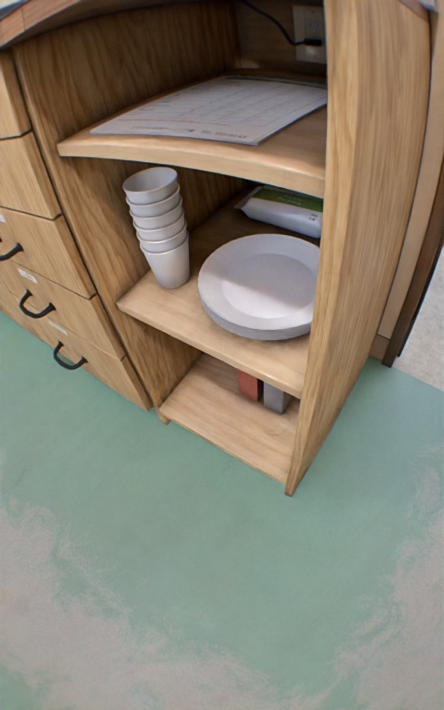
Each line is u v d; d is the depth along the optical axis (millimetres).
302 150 253
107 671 553
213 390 853
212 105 340
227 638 606
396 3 138
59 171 371
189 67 435
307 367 380
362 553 687
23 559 716
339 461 817
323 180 226
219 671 558
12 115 281
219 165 264
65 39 251
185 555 724
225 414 816
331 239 245
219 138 274
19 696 454
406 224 606
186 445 876
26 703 442
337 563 682
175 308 551
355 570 667
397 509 731
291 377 466
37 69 255
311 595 648
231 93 372
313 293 516
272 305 508
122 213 498
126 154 305
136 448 880
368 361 963
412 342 985
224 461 845
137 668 563
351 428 860
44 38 228
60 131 339
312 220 586
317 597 643
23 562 711
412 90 272
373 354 960
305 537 725
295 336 483
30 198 401
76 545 742
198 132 285
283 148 257
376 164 238
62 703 471
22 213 449
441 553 650
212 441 782
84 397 976
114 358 675
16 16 132
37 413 958
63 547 739
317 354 354
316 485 791
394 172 317
